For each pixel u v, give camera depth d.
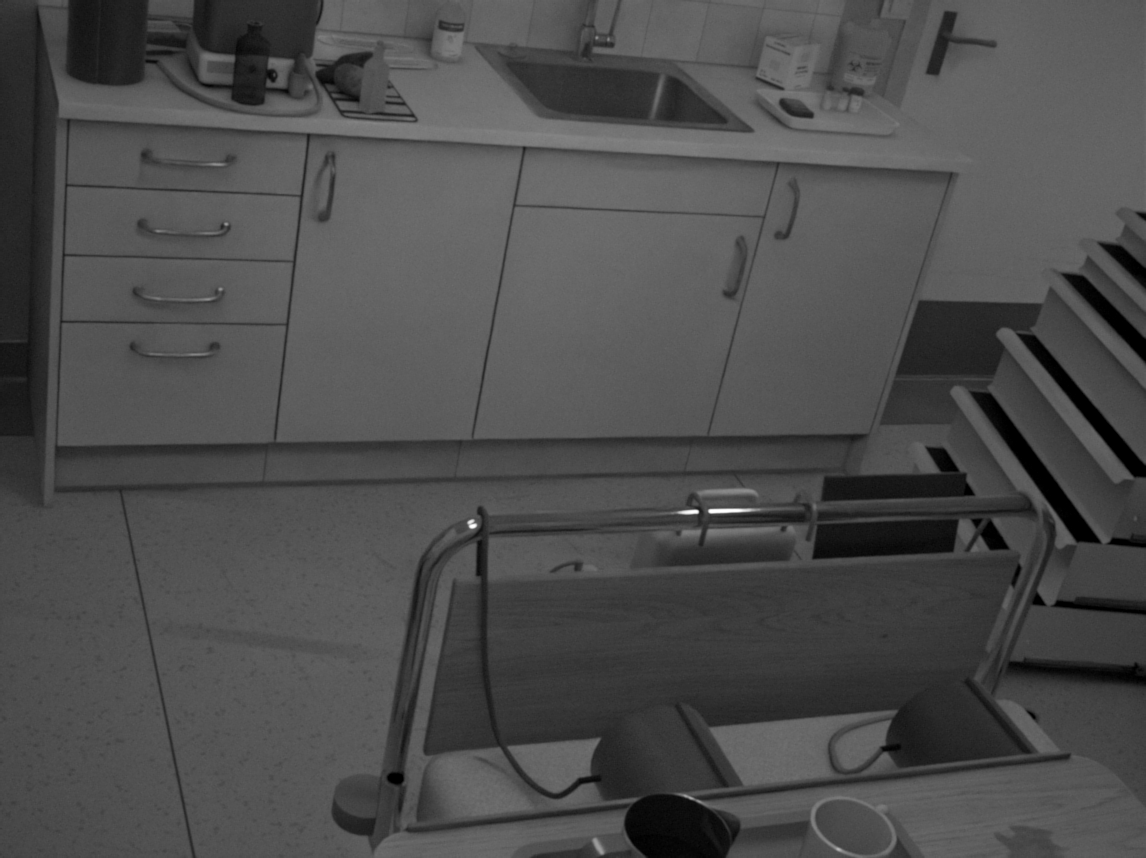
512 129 3.206
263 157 3.086
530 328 3.496
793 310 3.719
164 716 2.826
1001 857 1.543
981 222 4.507
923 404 4.579
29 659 2.891
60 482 3.368
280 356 3.320
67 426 3.235
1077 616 3.370
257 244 3.174
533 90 3.687
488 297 3.419
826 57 4.049
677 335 3.642
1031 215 4.556
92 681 2.871
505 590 1.875
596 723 2.040
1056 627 3.377
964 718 1.899
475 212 3.304
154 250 3.107
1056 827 1.599
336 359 3.369
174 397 3.285
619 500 3.782
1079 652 3.421
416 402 3.493
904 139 3.677
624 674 2.013
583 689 2.001
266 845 2.601
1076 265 4.713
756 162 3.477
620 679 2.015
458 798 1.814
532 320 3.487
